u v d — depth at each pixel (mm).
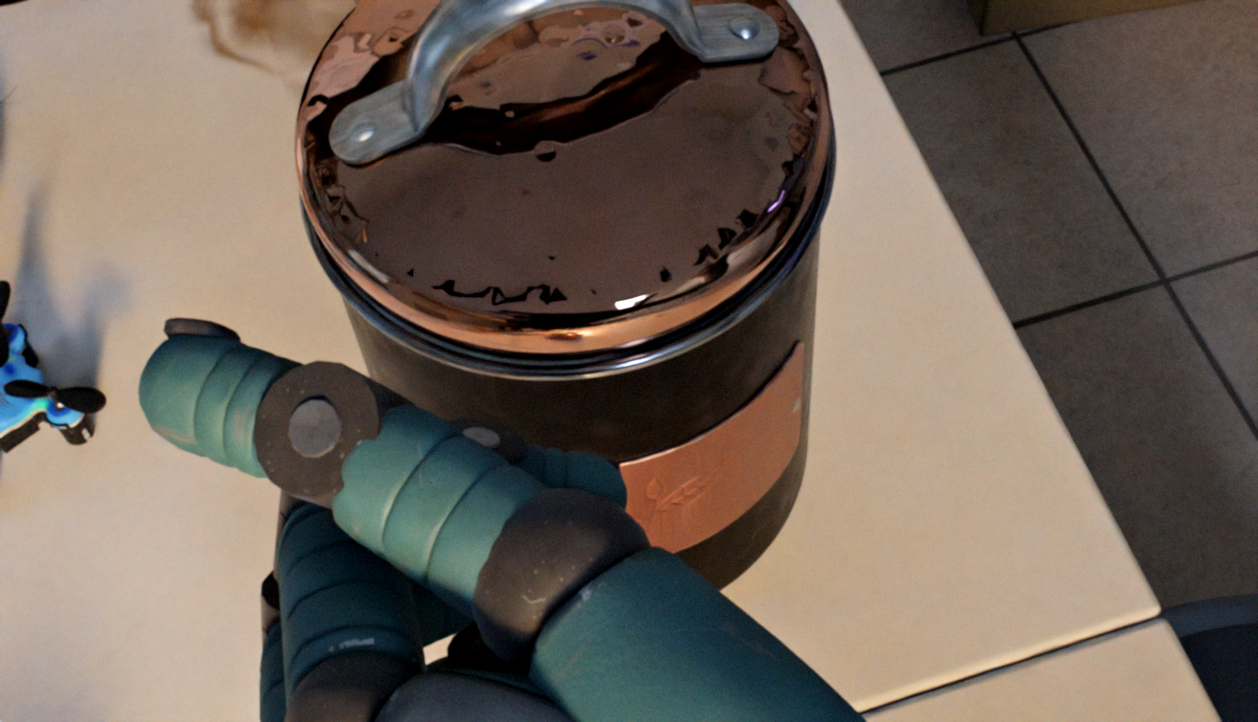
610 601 177
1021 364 447
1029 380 444
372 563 202
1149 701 393
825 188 327
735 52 321
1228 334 1344
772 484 386
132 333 472
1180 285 1374
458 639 257
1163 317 1358
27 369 449
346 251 310
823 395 446
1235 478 1271
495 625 184
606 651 174
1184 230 1405
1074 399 1320
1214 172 1437
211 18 540
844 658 404
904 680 400
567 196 304
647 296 298
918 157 490
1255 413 1302
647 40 322
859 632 407
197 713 407
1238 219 1408
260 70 527
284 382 198
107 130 516
